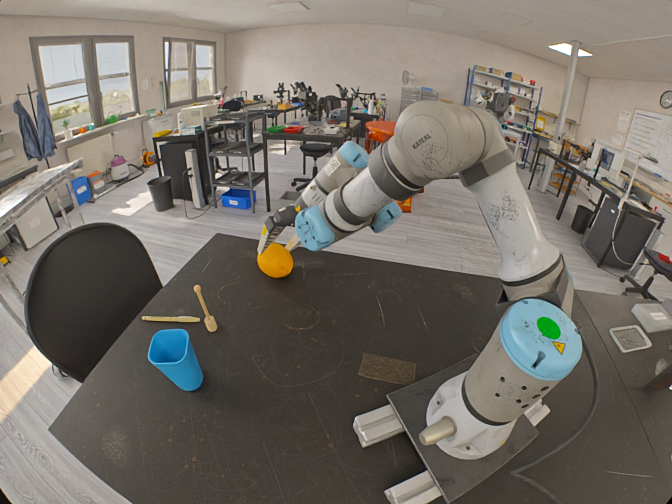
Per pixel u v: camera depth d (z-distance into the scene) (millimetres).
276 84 5590
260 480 264
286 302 559
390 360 450
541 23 2267
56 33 1615
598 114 3648
